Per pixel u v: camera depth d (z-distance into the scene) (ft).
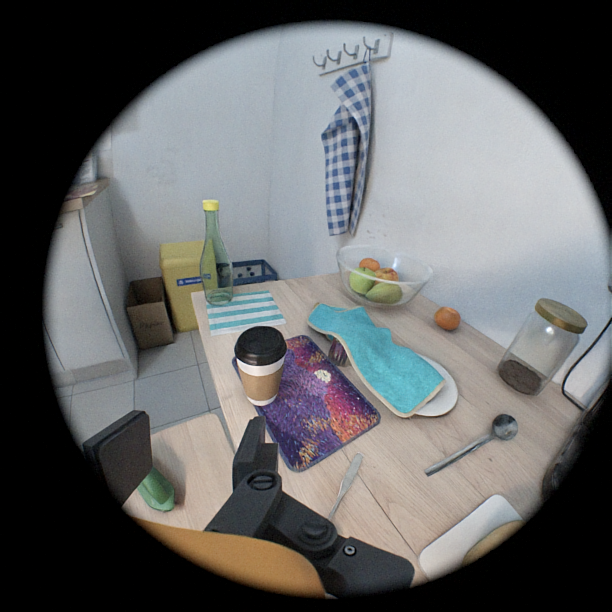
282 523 0.203
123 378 3.892
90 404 3.337
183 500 1.499
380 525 0.808
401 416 1.169
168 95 3.540
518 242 1.681
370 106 2.366
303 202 4.222
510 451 1.102
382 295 2.029
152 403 3.623
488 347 1.833
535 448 1.118
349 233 3.326
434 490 0.930
